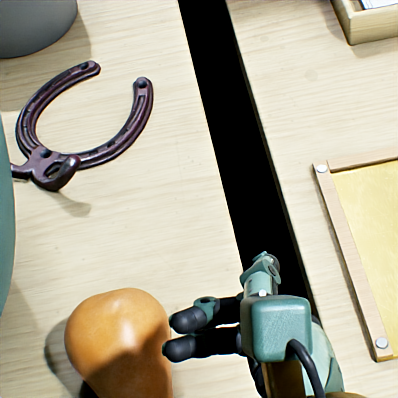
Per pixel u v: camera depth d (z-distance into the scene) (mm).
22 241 703
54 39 844
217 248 680
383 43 878
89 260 685
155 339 577
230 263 670
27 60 837
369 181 764
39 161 743
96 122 777
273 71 868
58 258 689
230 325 636
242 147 1380
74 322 580
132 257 682
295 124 822
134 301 580
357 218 741
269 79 862
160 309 593
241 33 908
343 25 884
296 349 262
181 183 724
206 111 1314
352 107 828
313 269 720
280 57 880
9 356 638
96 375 570
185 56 819
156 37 839
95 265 681
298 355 262
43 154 751
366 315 678
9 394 619
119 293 584
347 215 744
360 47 877
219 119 1330
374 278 703
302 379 297
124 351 566
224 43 1228
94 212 714
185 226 696
